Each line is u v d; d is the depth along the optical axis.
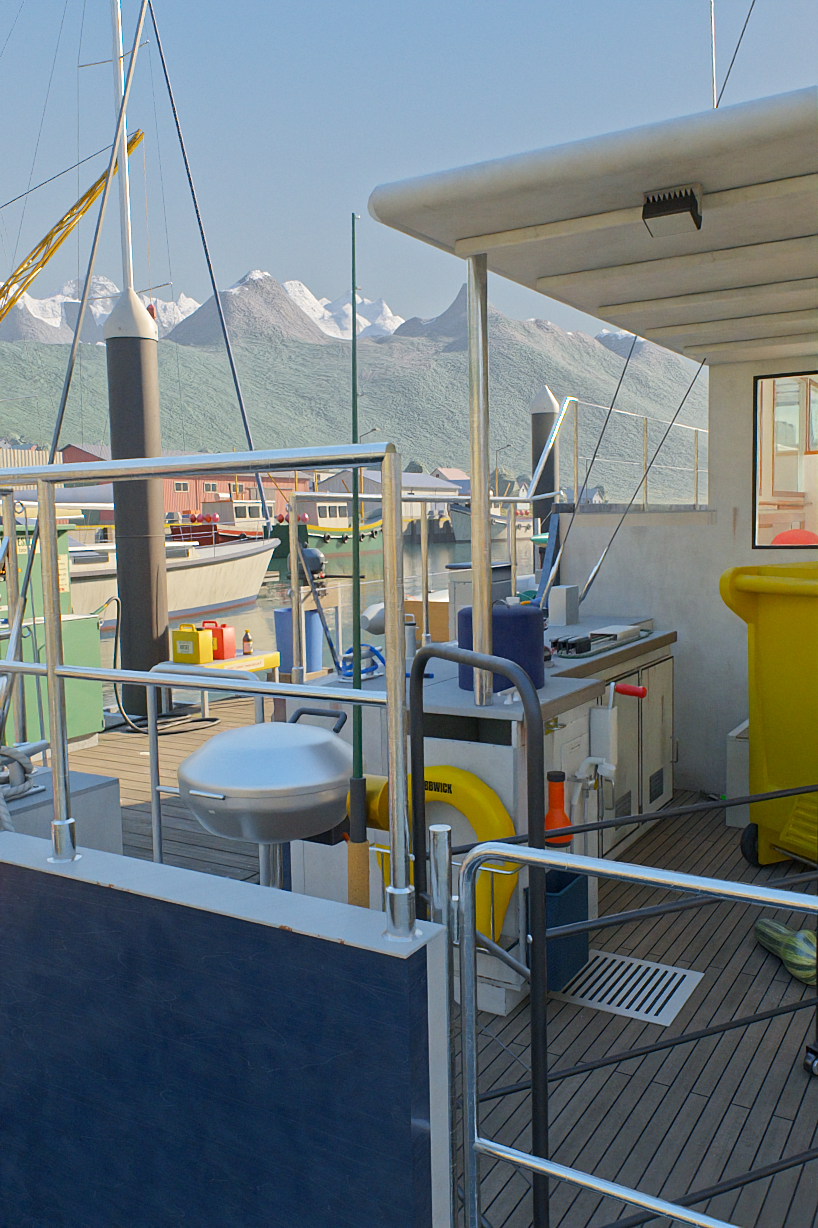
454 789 3.011
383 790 1.589
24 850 1.791
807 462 7.440
